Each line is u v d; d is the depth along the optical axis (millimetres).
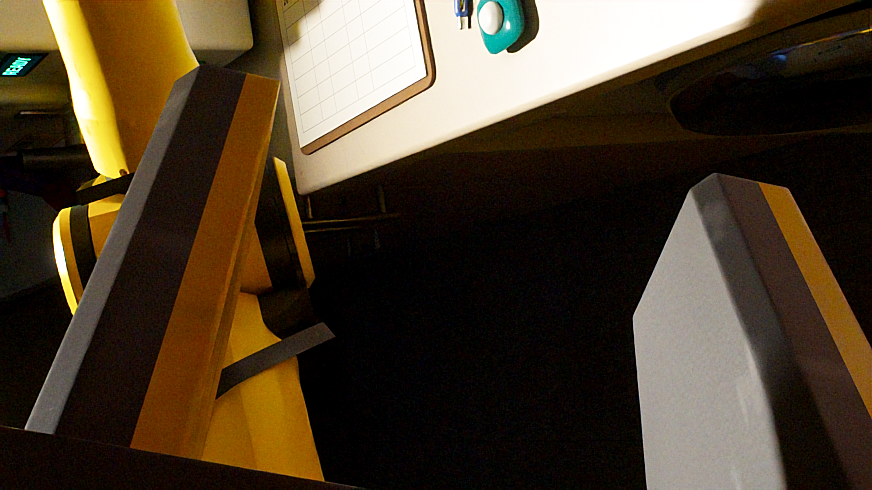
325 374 3006
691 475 102
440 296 2641
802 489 82
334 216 1442
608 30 772
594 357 2236
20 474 51
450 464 2662
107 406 70
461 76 909
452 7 911
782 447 86
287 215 677
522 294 2399
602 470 2243
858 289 1746
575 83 803
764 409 90
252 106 106
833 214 1772
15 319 2955
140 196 91
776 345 94
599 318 2216
